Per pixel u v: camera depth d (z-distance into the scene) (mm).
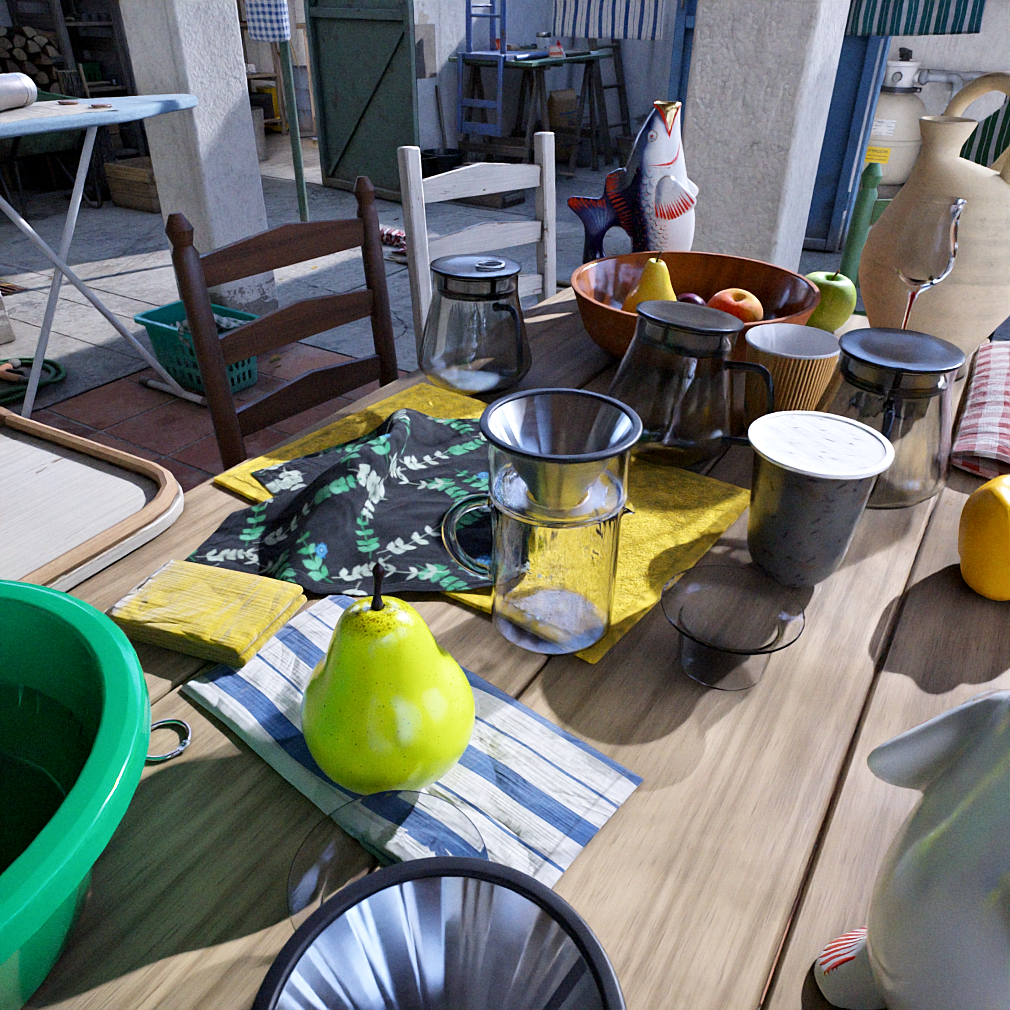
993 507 570
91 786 318
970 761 267
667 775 461
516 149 5255
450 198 1587
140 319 2639
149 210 4831
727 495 711
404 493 706
